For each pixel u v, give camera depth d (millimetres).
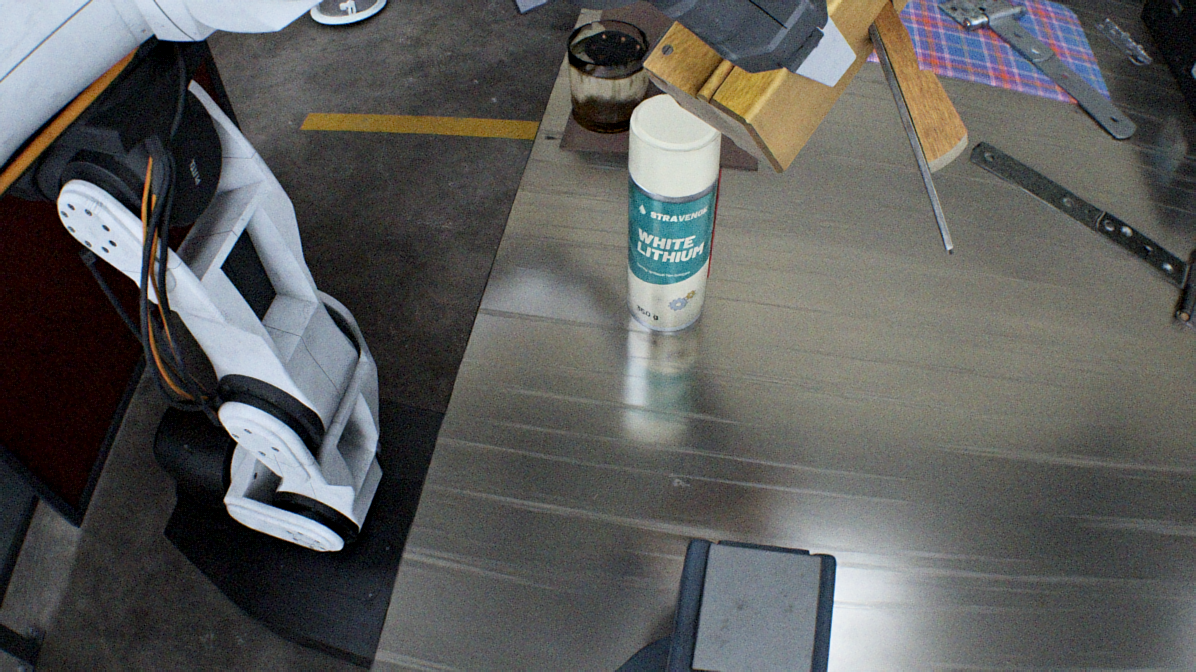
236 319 764
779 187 812
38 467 1333
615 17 988
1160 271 732
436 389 1694
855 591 574
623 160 839
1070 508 598
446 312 1808
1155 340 690
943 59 938
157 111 618
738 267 754
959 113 881
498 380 692
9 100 166
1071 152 845
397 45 2404
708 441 653
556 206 805
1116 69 947
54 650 1342
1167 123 883
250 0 181
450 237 1934
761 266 754
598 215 796
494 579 592
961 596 565
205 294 722
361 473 1187
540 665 553
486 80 2277
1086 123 876
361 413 1111
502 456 651
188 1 177
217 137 722
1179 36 918
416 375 1715
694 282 671
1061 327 703
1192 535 570
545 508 624
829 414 663
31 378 1307
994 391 667
